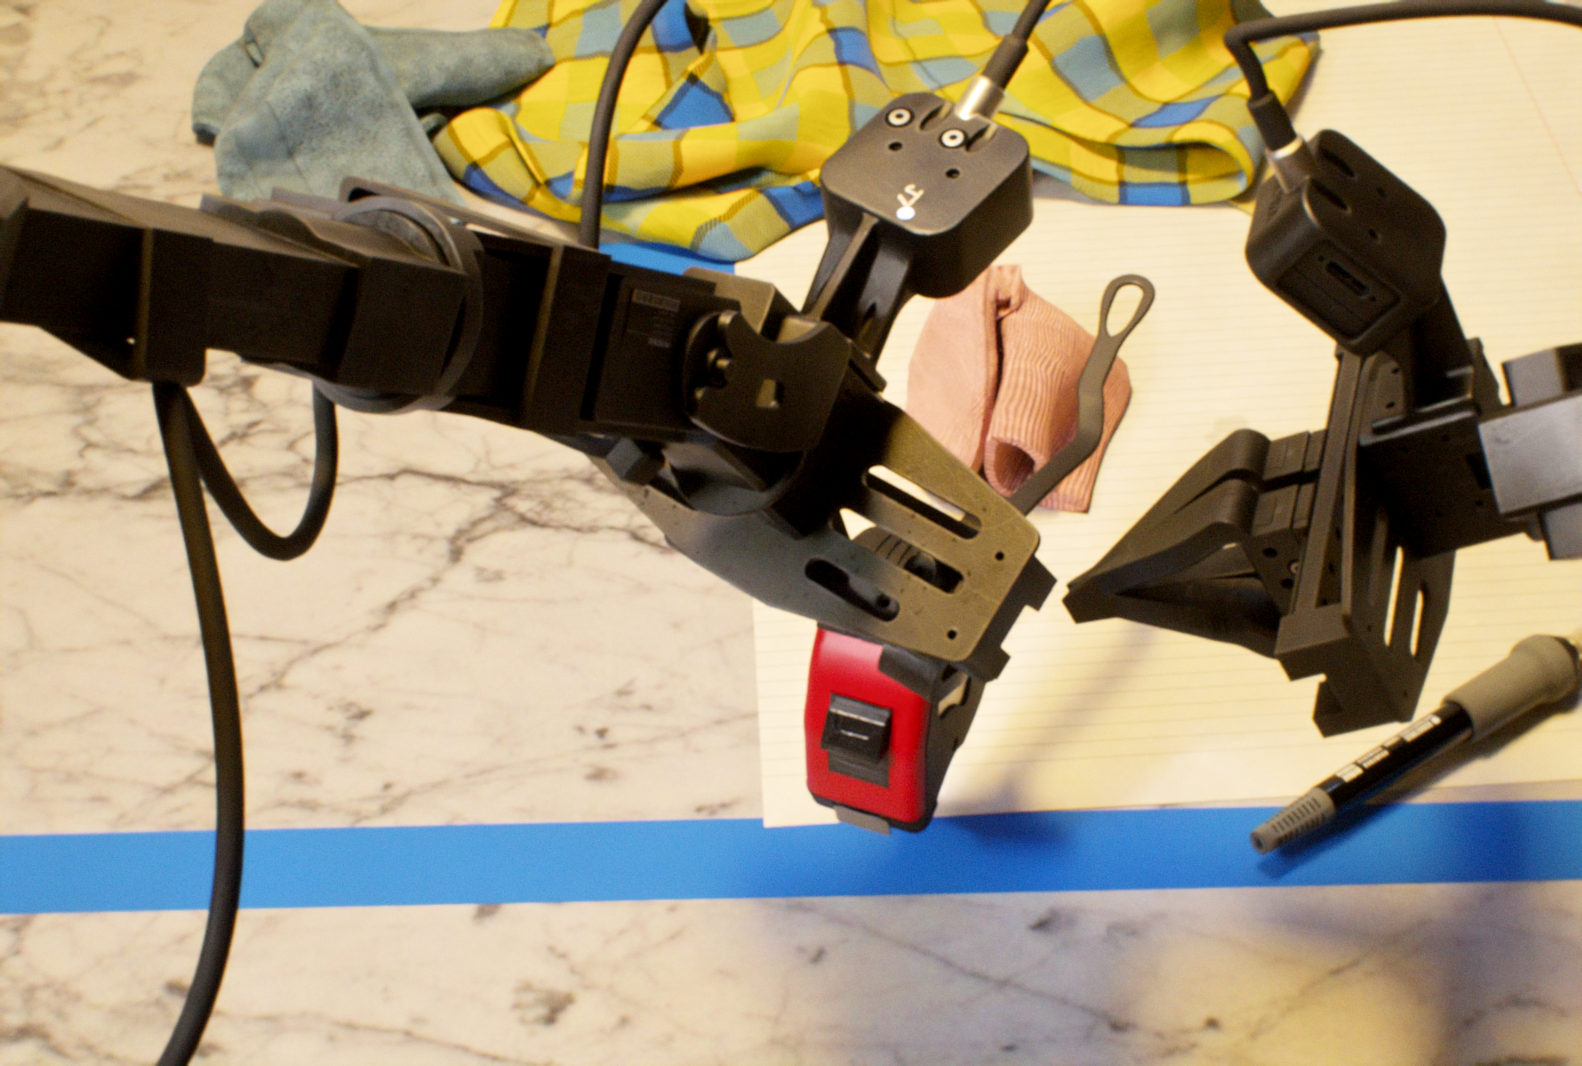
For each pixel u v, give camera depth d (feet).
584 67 4.232
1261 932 2.911
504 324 1.950
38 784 3.141
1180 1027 2.815
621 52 2.291
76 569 3.436
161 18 4.525
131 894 3.003
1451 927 2.908
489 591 3.379
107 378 3.748
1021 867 2.993
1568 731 3.129
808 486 2.420
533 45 4.264
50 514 3.523
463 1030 2.841
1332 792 2.984
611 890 2.986
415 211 1.875
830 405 2.327
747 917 2.950
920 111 2.467
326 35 4.068
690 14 4.181
